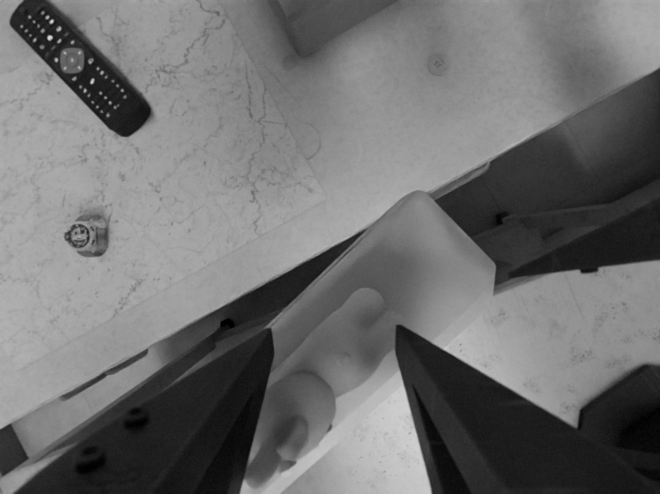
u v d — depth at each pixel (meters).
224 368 0.094
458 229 0.143
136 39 0.490
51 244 0.501
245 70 0.481
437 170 0.469
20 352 0.505
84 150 0.496
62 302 0.501
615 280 0.451
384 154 0.473
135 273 0.494
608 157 1.296
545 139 1.309
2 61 0.503
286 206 0.480
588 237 0.100
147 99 0.490
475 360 0.462
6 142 0.503
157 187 0.491
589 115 1.298
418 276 0.132
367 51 0.473
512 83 0.462
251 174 0.483
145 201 0.492
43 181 0.500
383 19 0.471
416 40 0.469
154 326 0.495
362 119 0.474
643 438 0.421
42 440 1.438
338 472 0.475
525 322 0.458
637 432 0.431
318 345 0.118
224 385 0.087
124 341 0.498
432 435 0.094
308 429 0.109
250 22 0.481
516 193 1.317
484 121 0.465
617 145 1.294
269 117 0.480
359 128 0.475
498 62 0.463
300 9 0.374
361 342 0.119
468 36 0.465
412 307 0.133
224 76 0.483
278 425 0.109
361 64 0.473
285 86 0.480
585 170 1.302
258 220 0.483
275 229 0.483
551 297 0.456
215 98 0.484
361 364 0.116
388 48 0.471
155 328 0.495
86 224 0.453
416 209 0.136
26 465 0.521
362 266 0.134
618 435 0.444
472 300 0.132
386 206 0.474
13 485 0.502
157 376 0.844
